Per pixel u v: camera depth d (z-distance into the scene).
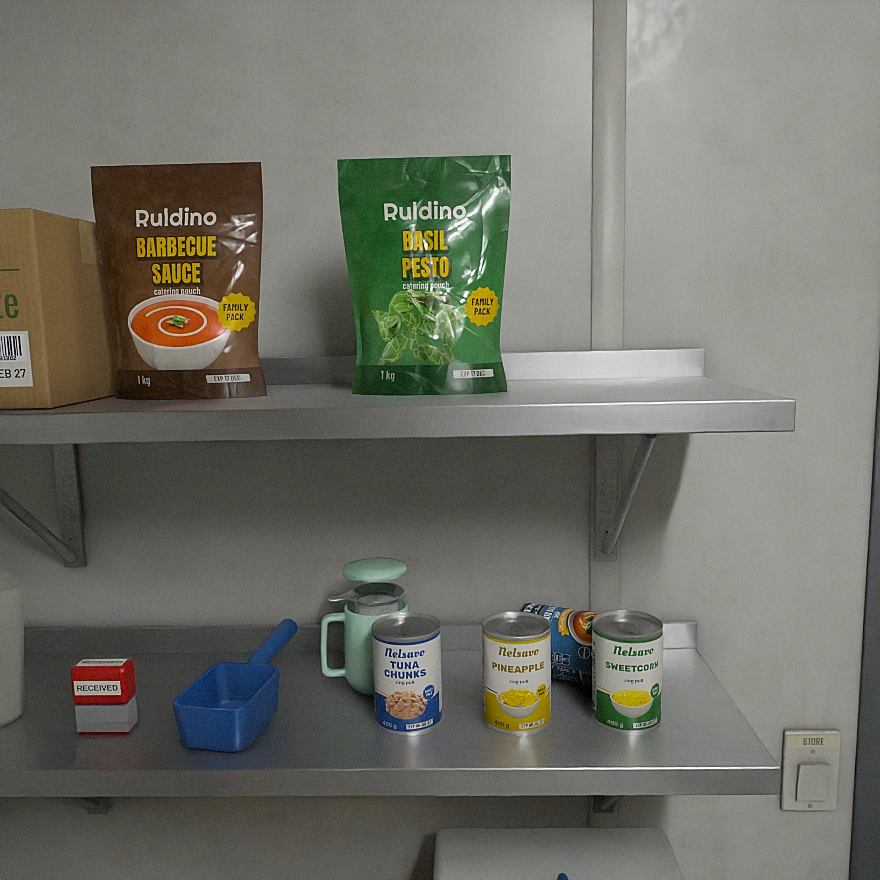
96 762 0.821
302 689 0.974
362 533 1.074
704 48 0.972
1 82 1.001
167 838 1.149
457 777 0.797
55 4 0.986
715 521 1.057
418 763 0.806
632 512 1.059
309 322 1.034
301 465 1.062
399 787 0.800
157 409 0.762
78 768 0.811
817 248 1.002
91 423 0.755
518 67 0.981
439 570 1.078
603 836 1.029
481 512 1.065
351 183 0.839
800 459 1.042
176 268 0.839
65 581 1.096
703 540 1.062
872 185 0.990
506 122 0.991
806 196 0.994
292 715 0.910
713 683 0.967
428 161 0.835
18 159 1.014
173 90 0.997
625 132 0.987
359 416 0.746
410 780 0.799
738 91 0.978
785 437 1.038
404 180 0.837
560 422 0.742
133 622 1.102
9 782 0.812
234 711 0.817
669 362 1.014
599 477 1.043
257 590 1.090
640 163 0.994
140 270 0.842
